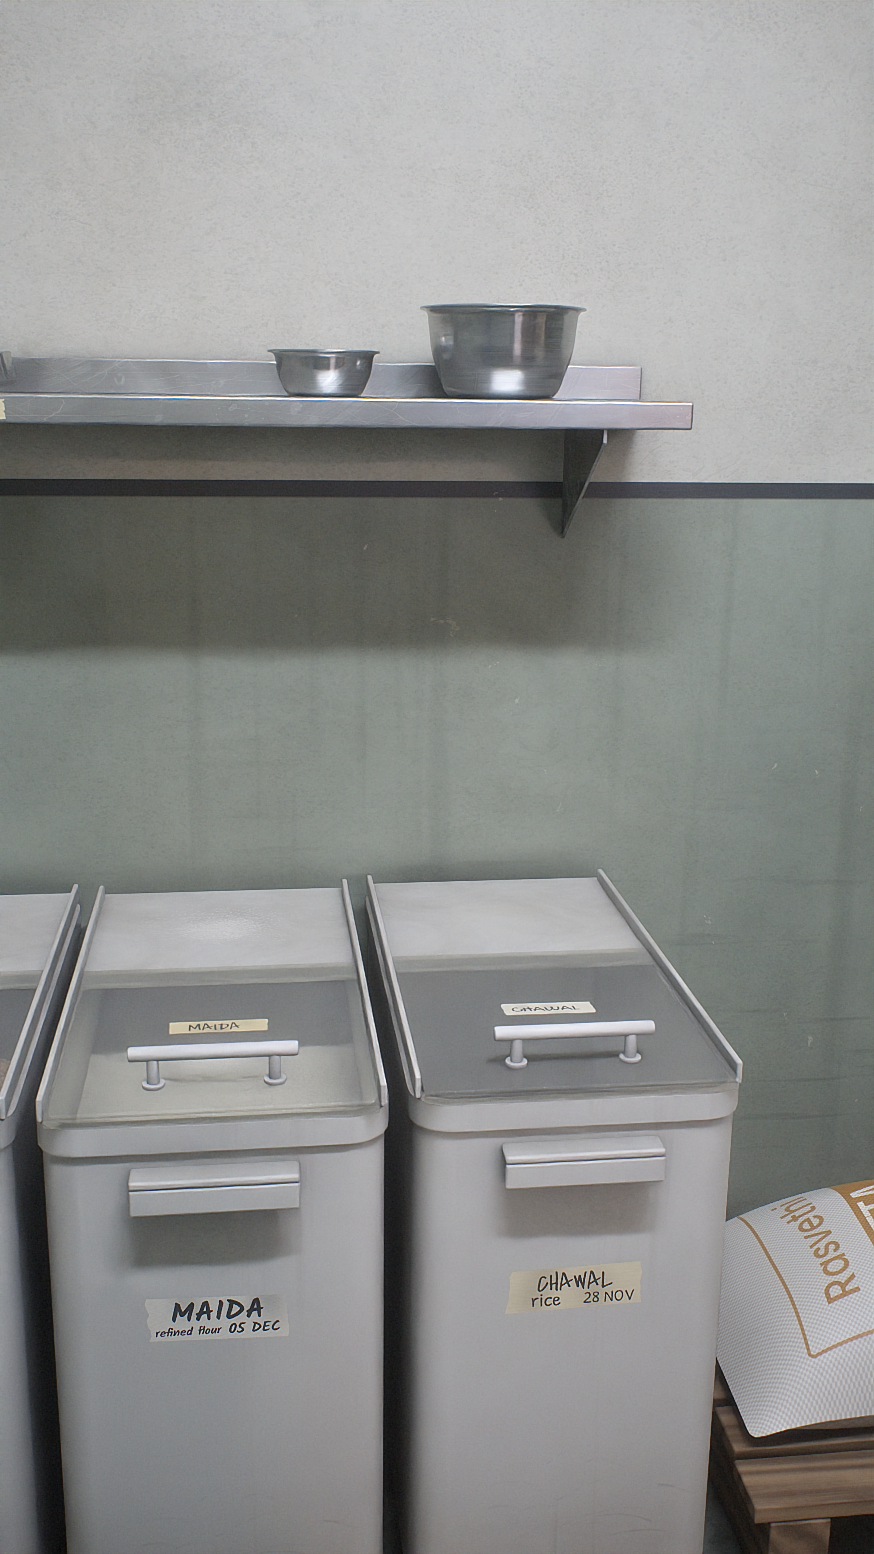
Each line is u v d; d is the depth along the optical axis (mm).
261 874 1922
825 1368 1707
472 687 1893
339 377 1605
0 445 1748
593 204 1762
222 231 1719
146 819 1884
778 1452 1705
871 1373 1704
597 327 1799
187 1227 1328
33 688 1824
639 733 1937
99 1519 1394
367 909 1843
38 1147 1482
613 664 1909
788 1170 2133
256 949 1682
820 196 1793
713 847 1991
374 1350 1396
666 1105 1366
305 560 1826
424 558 1844
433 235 1749
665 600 1896
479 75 1710
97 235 1703
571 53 1717
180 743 1865
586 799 1951
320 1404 1392
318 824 1914
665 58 1731
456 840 1943
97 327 1728
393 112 1709
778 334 1828
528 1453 1449
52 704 1832
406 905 1832
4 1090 1306
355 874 1937
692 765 1957
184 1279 1341
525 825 1950
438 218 1744
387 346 1774
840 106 1769
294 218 1725
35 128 1667
